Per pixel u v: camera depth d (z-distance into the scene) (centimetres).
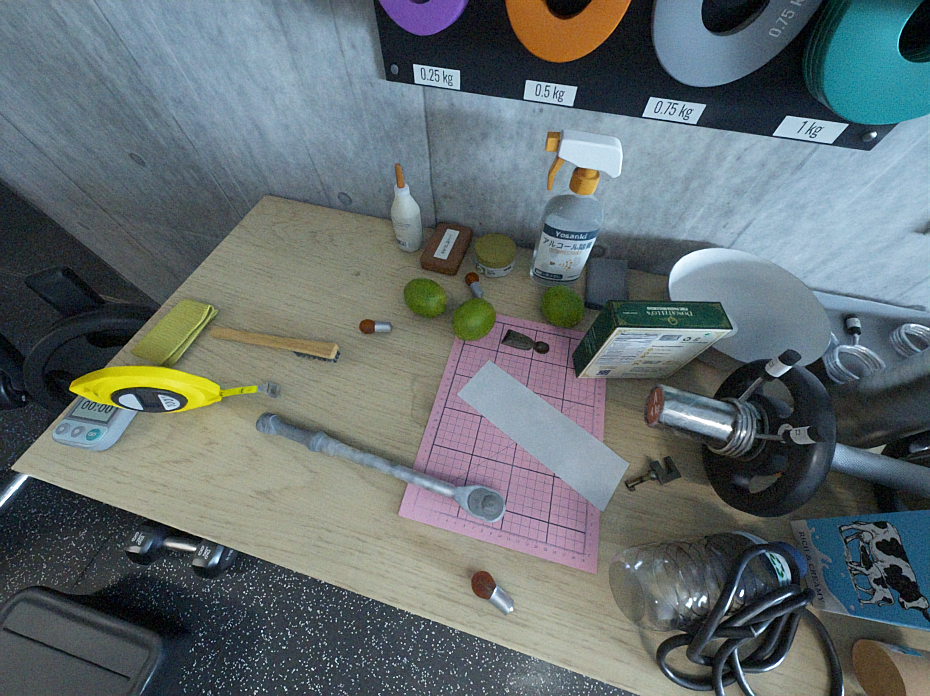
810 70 30.9
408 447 42.5
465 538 37.5
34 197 95.5
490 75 41.1
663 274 59.2
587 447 42.4
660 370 45.3
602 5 30.8
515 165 50.2
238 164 64.8
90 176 80.5
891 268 47.9
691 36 31.3
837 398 38.9
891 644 31.1
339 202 65.8
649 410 38.6
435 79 43.1
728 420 34.2
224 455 41.8
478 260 55.5
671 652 32.8
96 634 81.4
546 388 46.5
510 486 40.0
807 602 30.0
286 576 101.2
